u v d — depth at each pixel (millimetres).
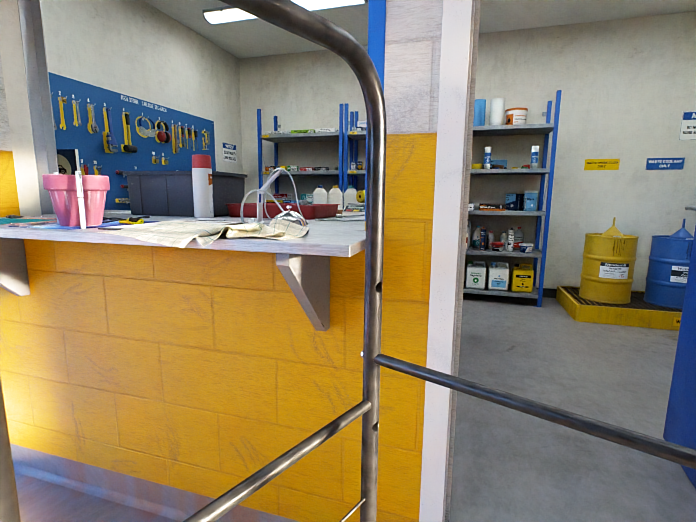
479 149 4175
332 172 4233
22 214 1428
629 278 3394
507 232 4217
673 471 1542
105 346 1293
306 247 712
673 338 3006
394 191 938
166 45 3668
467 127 870
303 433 1117
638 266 3908
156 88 3581
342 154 4182
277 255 777
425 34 866
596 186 3910
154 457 1303
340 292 1018
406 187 928
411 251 948
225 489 1234
